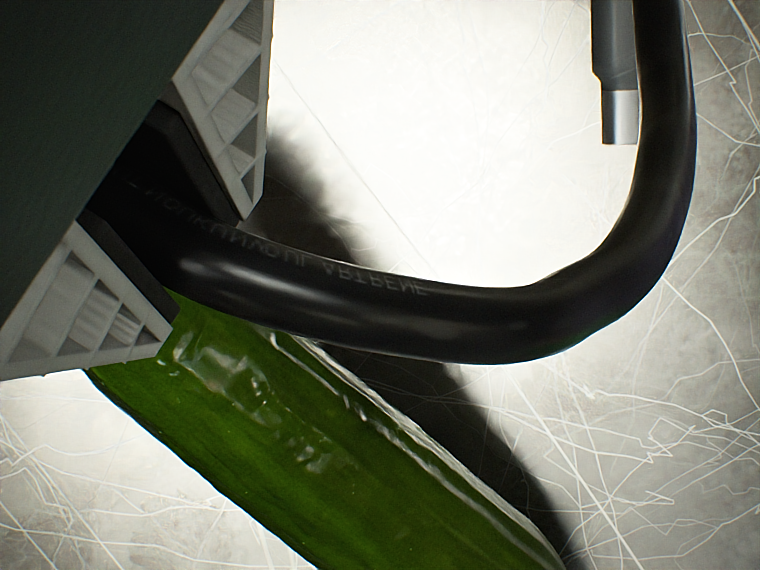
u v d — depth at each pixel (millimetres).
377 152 407
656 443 411
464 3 398
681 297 404
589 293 169
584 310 167
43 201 65
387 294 152
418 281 155
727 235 400
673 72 227
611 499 415
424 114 404
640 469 413
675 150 208
